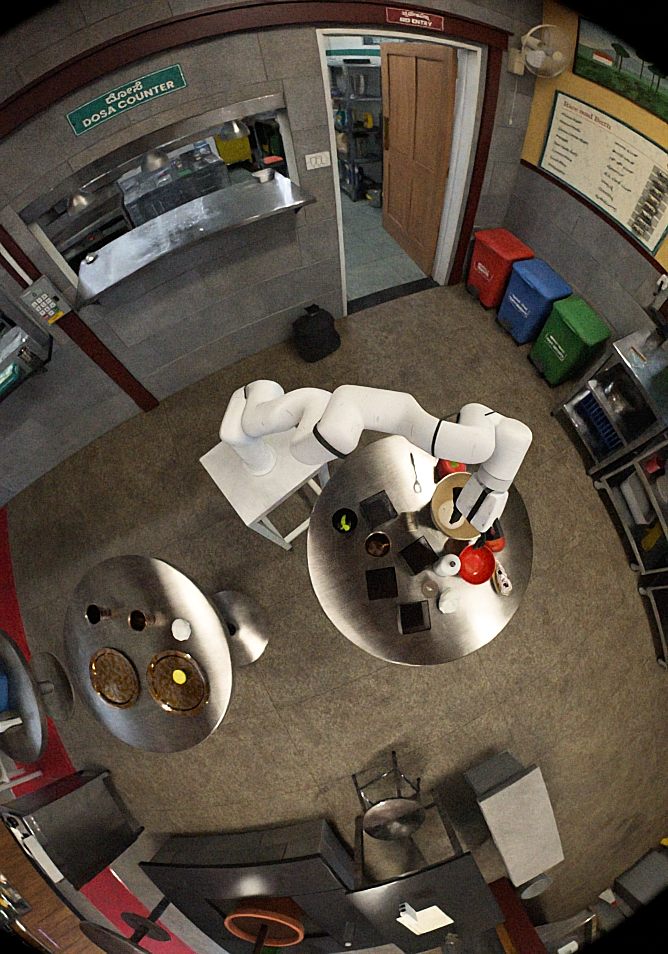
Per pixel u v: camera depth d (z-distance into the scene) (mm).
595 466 1712
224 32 383
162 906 837
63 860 620
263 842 1227
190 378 2355
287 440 1227
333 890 855
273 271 1808
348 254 2694
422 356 2247
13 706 856
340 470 1008
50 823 788
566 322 1552
